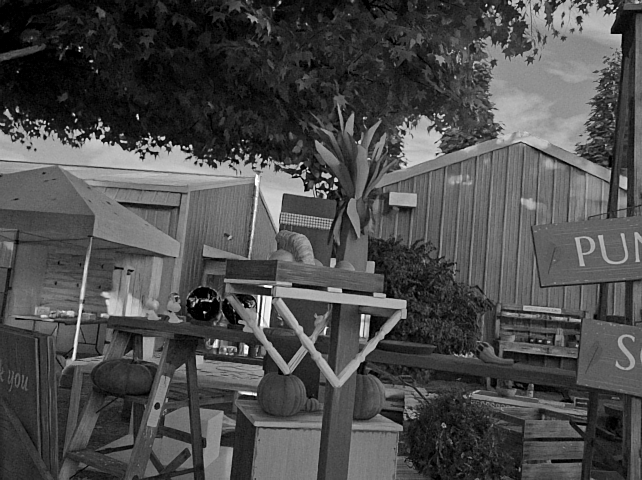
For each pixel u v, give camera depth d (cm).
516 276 1172.9
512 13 400.3
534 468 265.7
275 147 572.6
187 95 395.7
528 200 1189.0
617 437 709.4
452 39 345.2
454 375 1164.6
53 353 188.1
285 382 231.7
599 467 407.8
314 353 159.3
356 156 195.9
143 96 408.1
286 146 593.1
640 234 158.2
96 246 1036.6
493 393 657.3
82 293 716.2
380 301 174.1
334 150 200.0
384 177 1221.9
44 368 186.0
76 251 1040.5
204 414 365.6
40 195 802.3
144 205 1361.4
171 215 1362.6
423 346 200.2
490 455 247.7
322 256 268.1
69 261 1024.7
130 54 367.9
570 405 617.2
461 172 1208.7
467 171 1209.9
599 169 1173.1
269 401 229.9
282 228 263.7
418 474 259.8
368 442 233.8
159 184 1377.6
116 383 238.5
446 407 254.1
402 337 789.1
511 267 1177.7
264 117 480.3
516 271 1175.1
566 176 1185.9
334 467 186.3
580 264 158.7
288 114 496.6
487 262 1183.2
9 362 197.3
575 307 1154.0
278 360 179.9
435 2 382.2
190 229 1403.8
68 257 1025.8
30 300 1039.5
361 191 195.4
